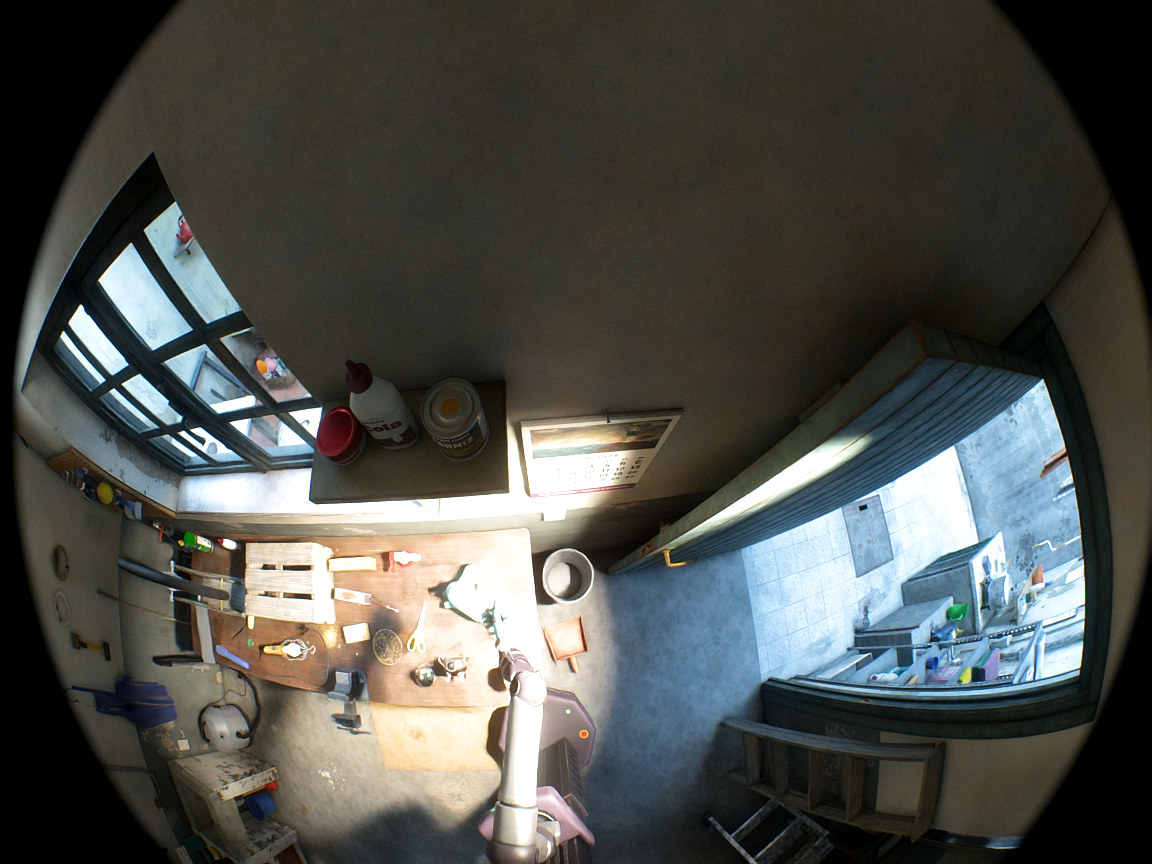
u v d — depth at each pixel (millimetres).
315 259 263
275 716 1421
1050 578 908
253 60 78
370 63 133
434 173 230
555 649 1966
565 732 1566
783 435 882
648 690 1908
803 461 500
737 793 1601
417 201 249
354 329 360
